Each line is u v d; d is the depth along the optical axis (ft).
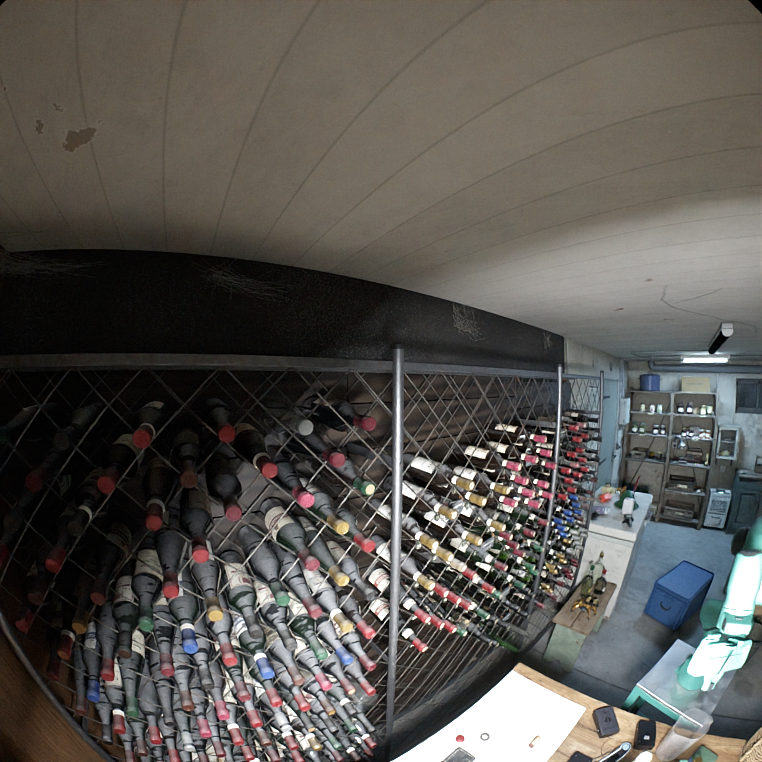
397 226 2.097
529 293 3.574
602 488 7.821
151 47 0.419
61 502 1.479
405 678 3.755
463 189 1.568
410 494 2.957
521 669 2.547
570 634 4.347
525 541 3.968
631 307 3.556
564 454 4.583
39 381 1.460
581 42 0.437
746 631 0.524
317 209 1.831
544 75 0.652
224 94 0.774
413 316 3.784
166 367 1.997
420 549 2.837
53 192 0.922
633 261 2.118
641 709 2.310
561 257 2.368
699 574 4.508
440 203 1.750
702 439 8.236
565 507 5.271
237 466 2.460
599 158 1.034
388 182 1.542
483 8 0.421
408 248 2.493
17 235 1.090
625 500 6.235
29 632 0.899
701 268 1.797
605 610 5.053
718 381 8.352
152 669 1.481
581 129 0.882
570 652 4.226
